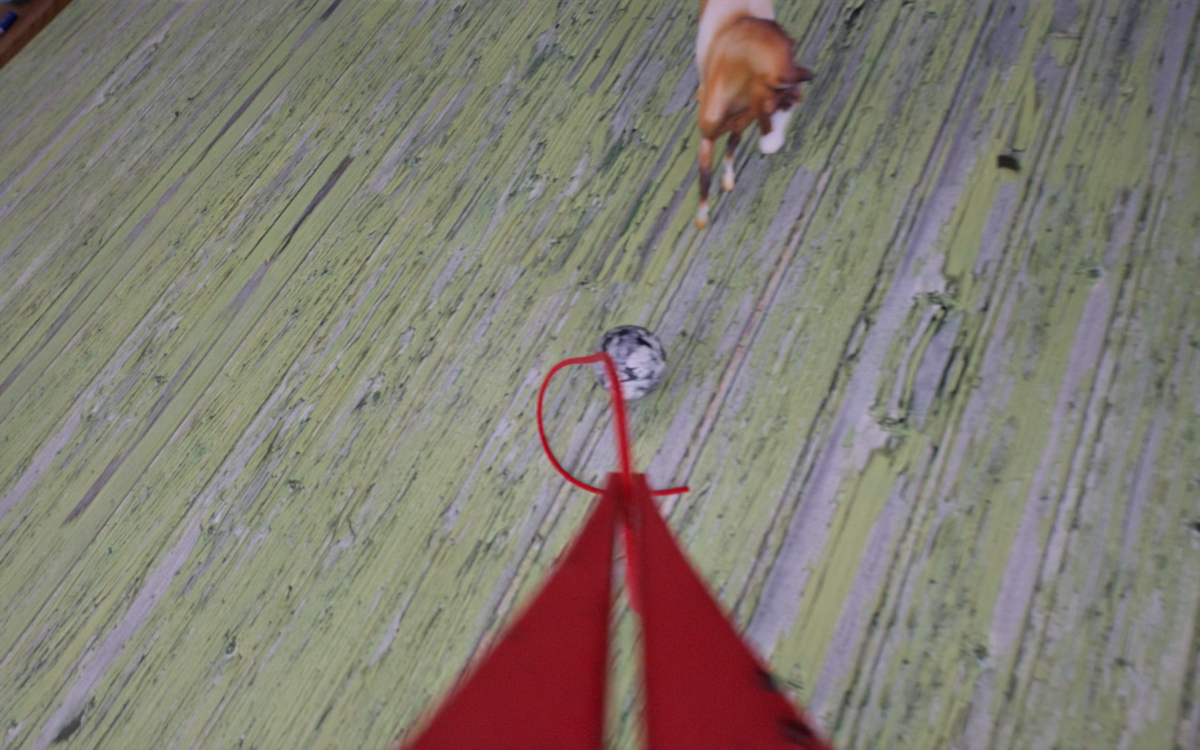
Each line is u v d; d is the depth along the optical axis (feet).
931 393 0.925
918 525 0.853
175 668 1.040
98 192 1.725
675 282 1.122
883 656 0.797
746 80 0.761
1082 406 0.866
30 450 1.352
